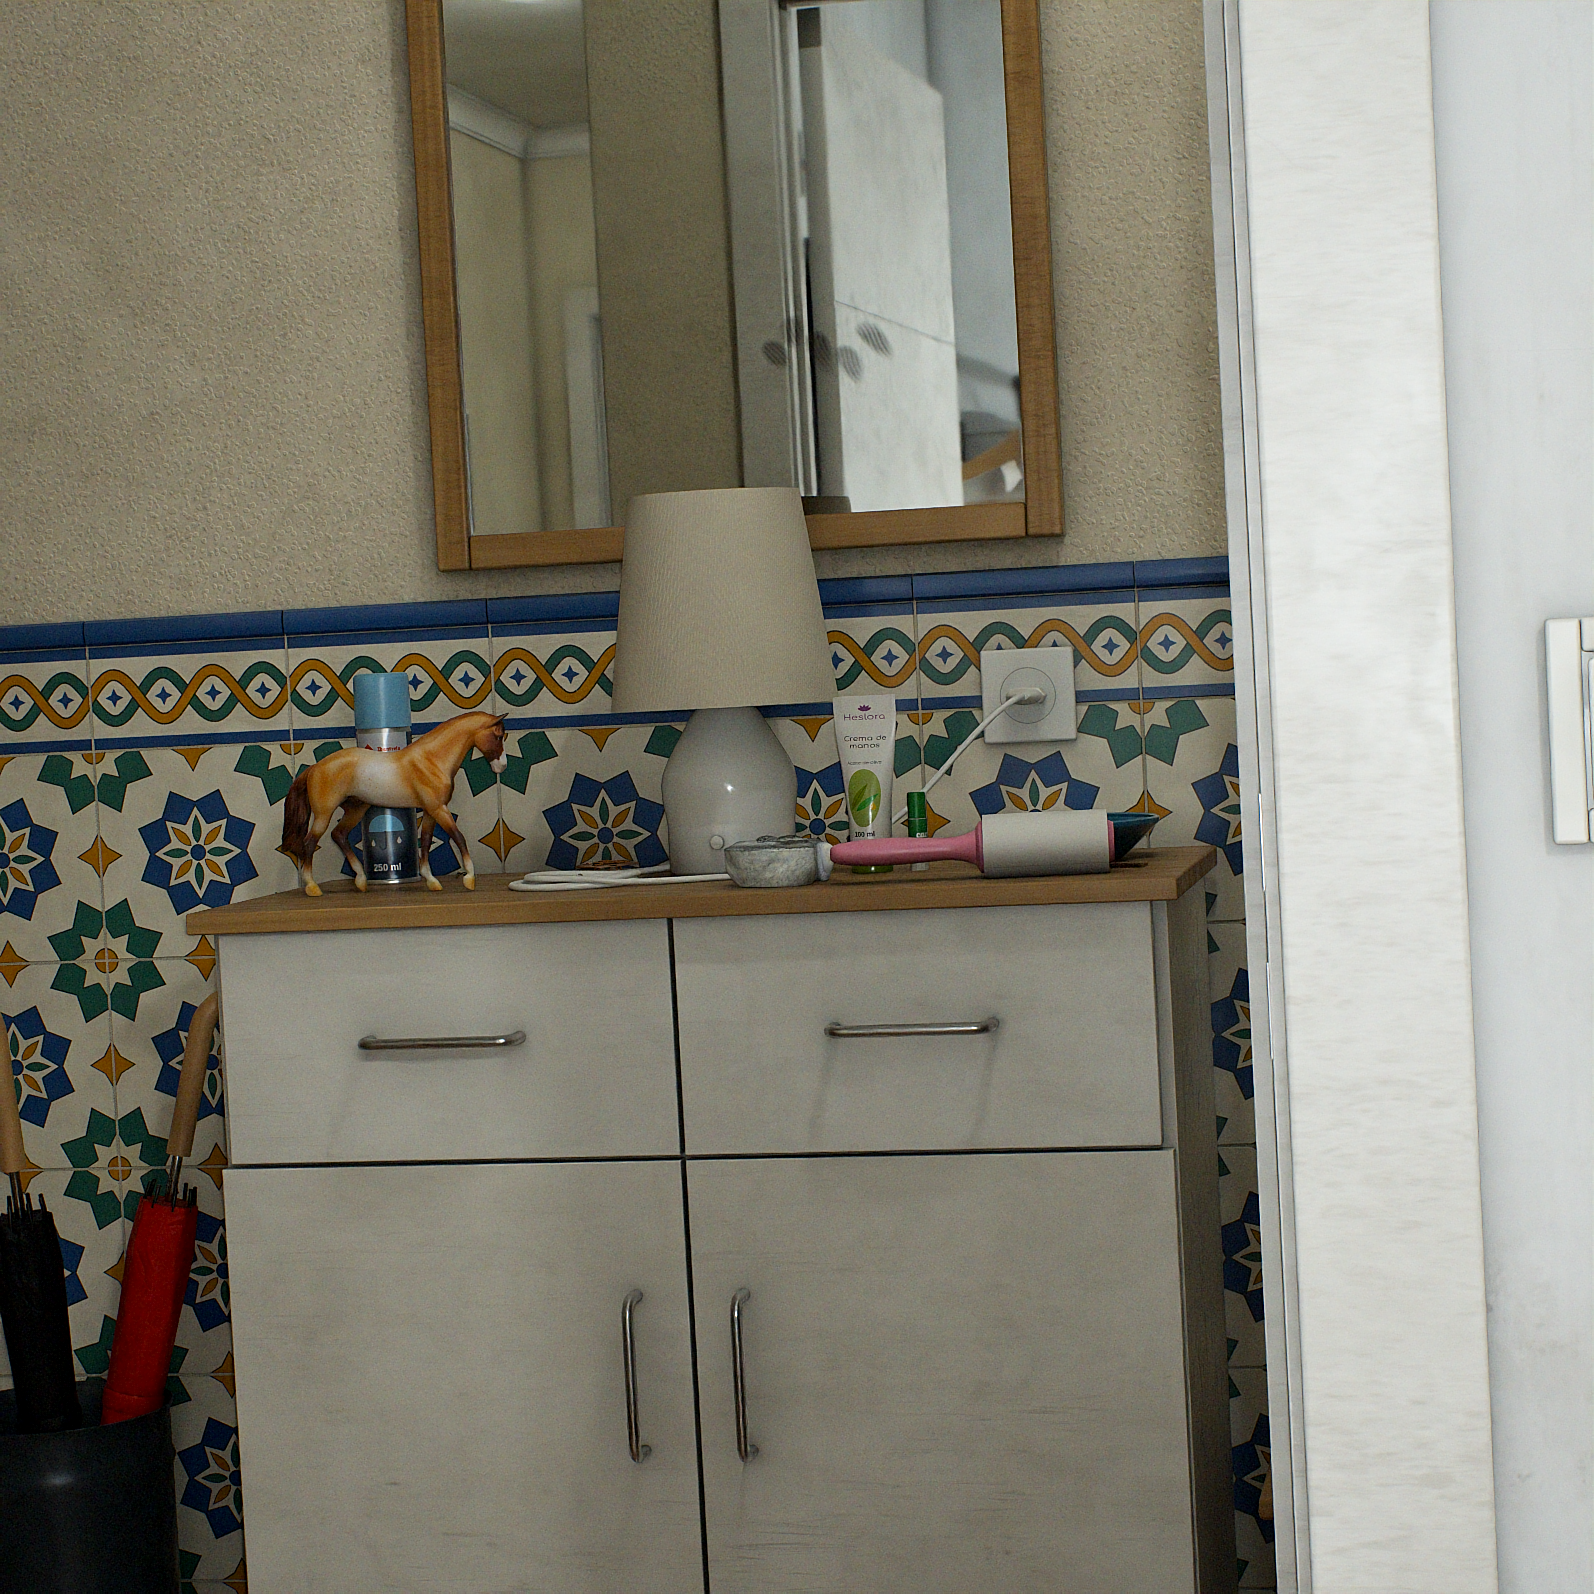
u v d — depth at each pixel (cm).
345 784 289.8
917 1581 270.0
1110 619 298.5
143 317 316.0
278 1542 281.3
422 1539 278.6
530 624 309.7
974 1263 267.5
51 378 318.2
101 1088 321.2
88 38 315.5
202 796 317.3
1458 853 125.1
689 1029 271.3
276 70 311.9
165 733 317.8
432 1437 277.9
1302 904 126.4
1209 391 295.7
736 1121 270.9
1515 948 125.9
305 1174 278.9
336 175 311.2
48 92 316.7
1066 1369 266.5
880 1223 268.9
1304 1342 127.3
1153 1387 265.1
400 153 309.8
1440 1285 126.1
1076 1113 265.1
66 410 318.1
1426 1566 126.8
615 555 305.1
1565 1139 125.9
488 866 311.8
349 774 289.6
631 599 288.3
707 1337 272.5
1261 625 127.3
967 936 266.1
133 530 317.4
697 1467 273.3
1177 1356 264.5
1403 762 125.3
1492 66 124.3
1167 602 297.4
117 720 318.7
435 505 308.5
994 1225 267.0
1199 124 294.5
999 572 299.9
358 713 302.9
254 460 314.5
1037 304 295.9
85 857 320.2
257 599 315.2
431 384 307.9
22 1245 296.6
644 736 308.0
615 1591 275.3
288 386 313.4
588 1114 273.5
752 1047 270.3
